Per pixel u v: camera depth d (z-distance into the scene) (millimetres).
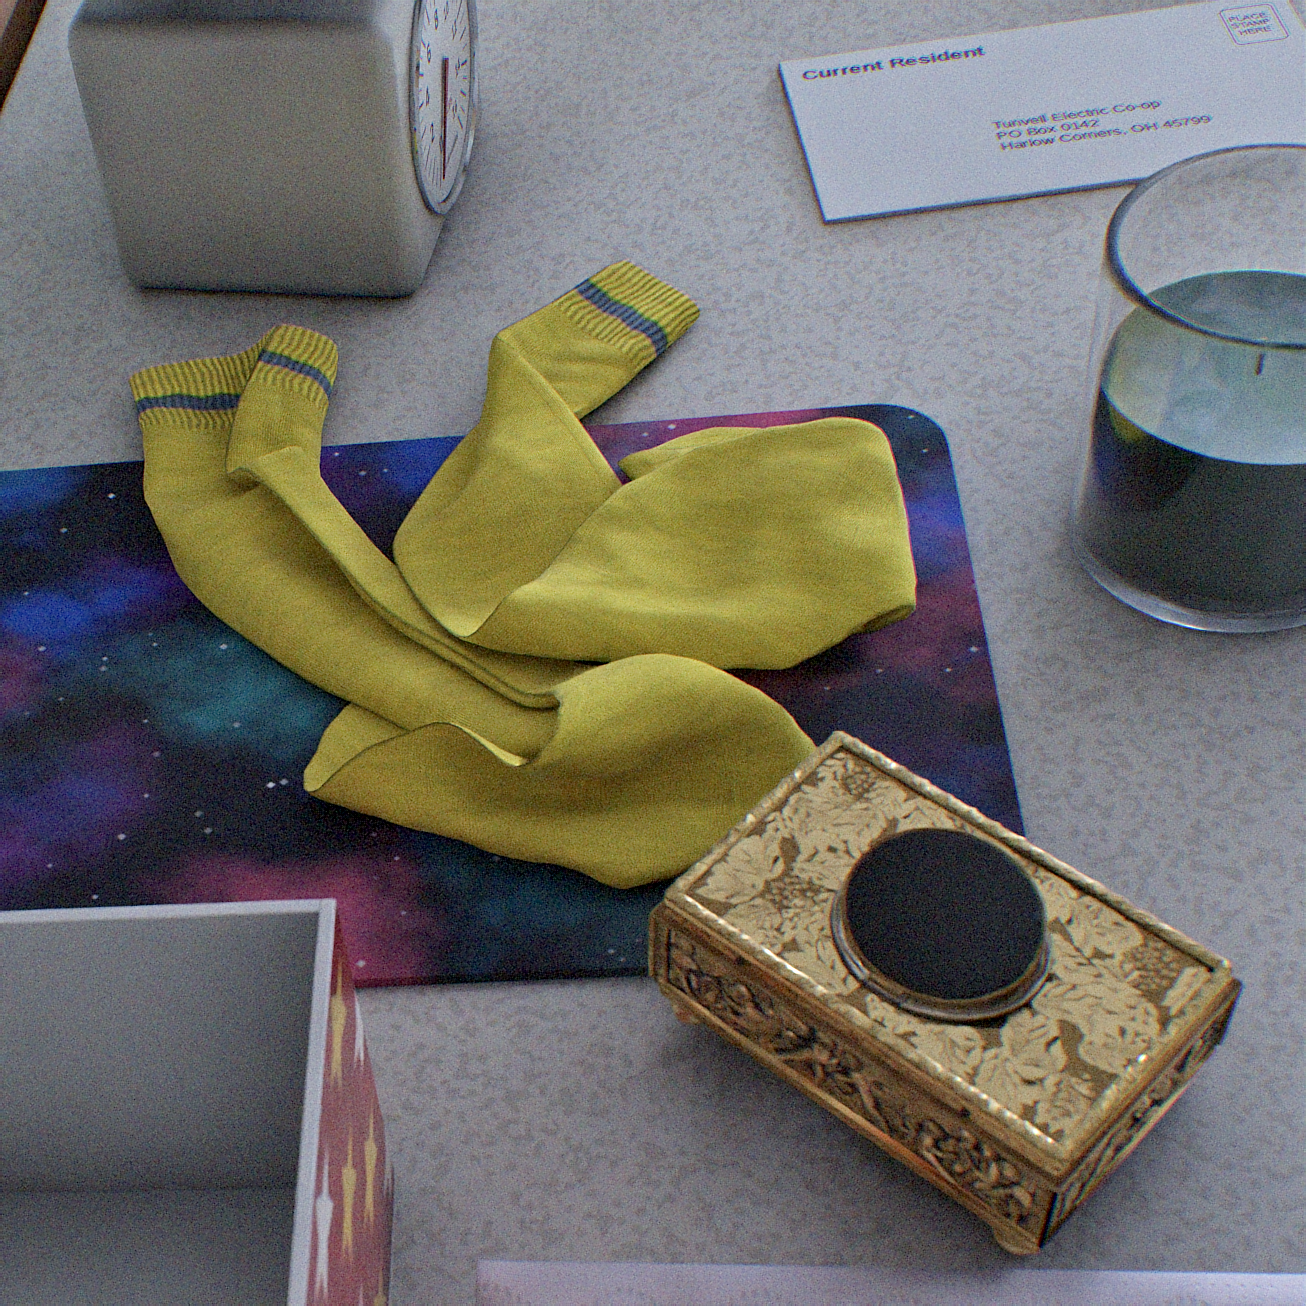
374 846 559
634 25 792
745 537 593
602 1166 495
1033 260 676
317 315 709
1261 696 554
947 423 635
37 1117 484
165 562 638
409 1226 492
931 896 461
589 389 651
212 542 619
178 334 713
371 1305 450
